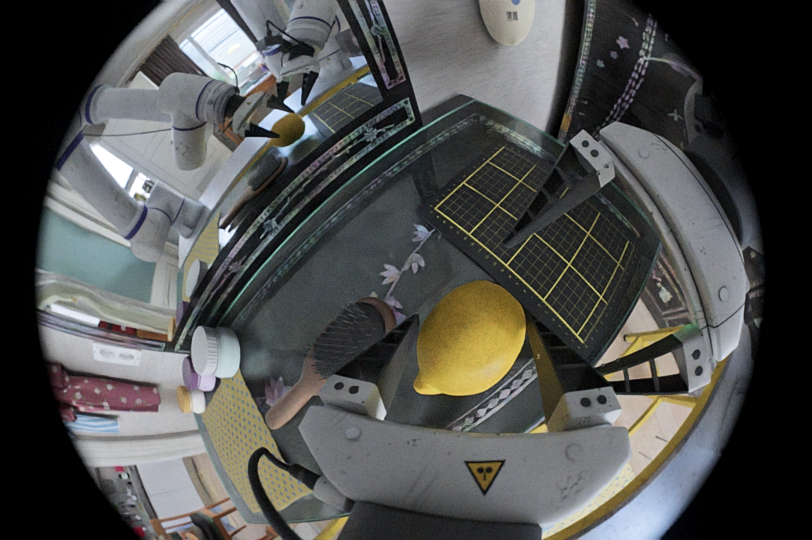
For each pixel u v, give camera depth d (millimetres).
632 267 140
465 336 118
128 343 153
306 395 195
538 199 103
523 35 192
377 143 265
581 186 77
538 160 206
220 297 275
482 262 196
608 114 296
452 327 125
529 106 428
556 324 159
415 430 57
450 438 52
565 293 163
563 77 364
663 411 364
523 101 400
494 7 131
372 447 52
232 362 240
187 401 228
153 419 340
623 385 58
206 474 1001
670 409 340
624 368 56
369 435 57
